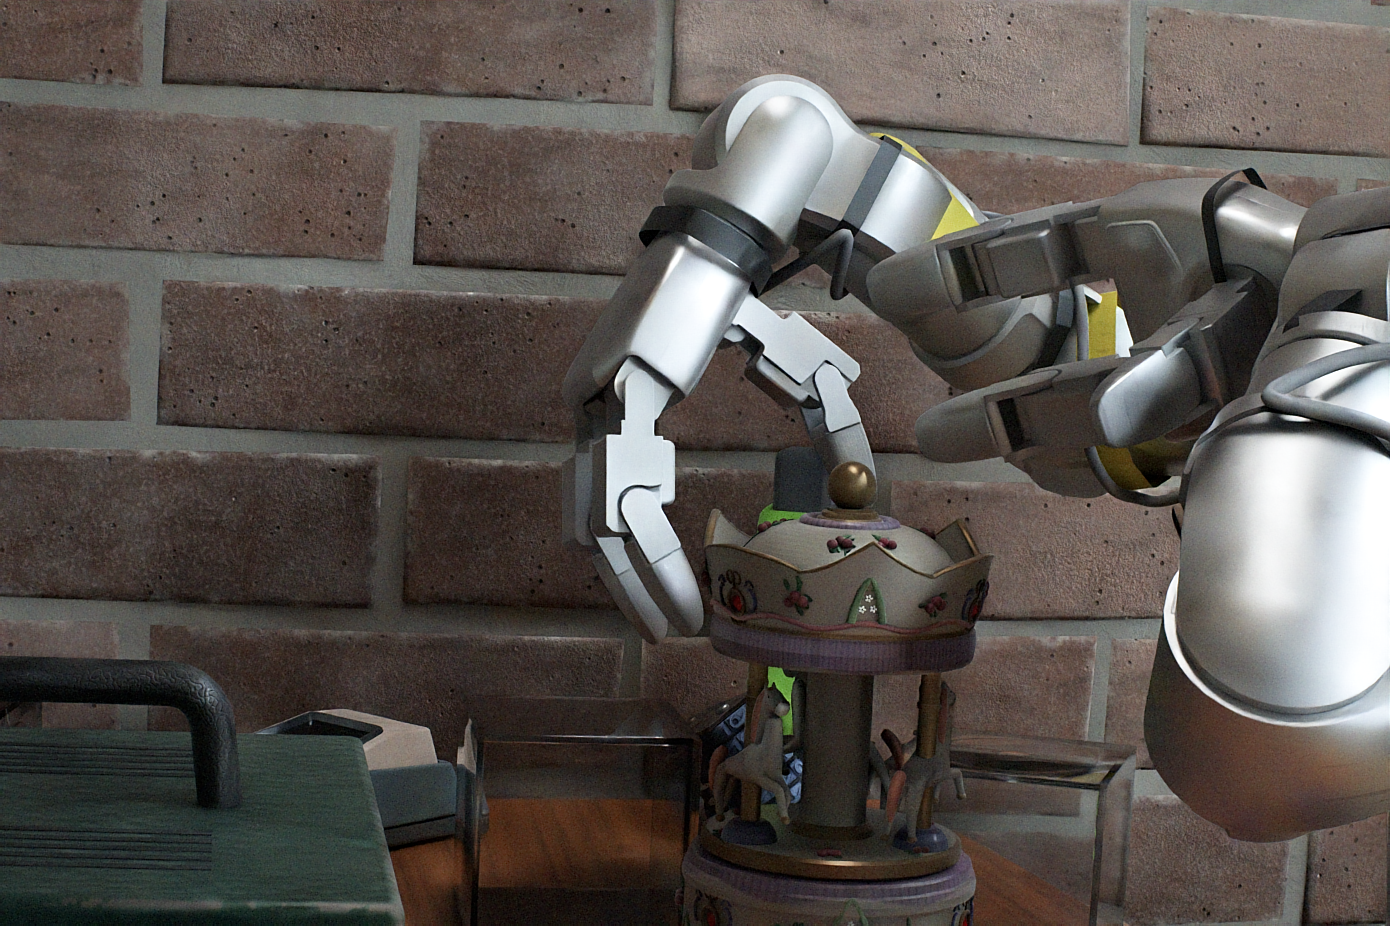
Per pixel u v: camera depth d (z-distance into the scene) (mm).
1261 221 860
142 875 621
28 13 1129
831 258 1059
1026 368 1128
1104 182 1241
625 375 1001
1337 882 1301
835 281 1059
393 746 1079
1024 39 1224
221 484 1166
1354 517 710
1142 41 1240
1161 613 1268
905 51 1213
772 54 1200
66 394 1149
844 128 1054
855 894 805
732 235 1019
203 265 1158
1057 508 1251
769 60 1200
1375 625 690
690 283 1011
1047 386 942
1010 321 1091
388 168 1170
